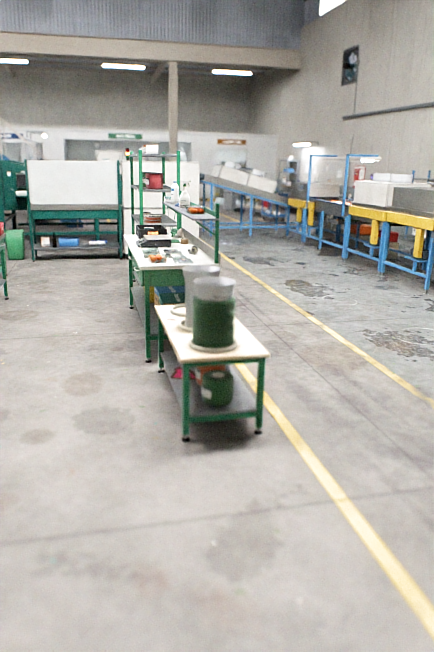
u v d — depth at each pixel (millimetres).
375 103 14213
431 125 11959
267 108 22579
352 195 15739
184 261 4521
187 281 3622
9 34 16690
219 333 3265
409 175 8248
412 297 7100
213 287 3174
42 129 19528
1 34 16640
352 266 9164
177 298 4805
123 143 24229
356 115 15095
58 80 22872
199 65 20990
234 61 18447
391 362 4749
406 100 12834
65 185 8800
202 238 12119
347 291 7360
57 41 17052
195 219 4337
